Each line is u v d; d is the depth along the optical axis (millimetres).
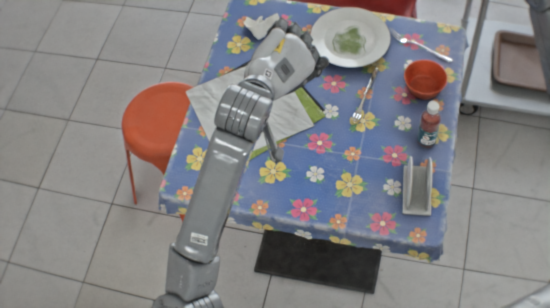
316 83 1824
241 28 1943
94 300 2329
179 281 1268
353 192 1647
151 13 3030
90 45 2955
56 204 2541
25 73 2899
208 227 1221
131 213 2503
